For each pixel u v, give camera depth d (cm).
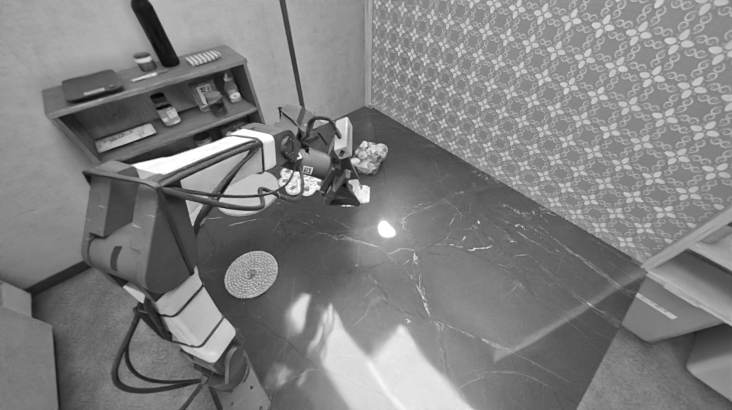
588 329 59.5
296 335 59.3
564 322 60.5
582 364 55.0
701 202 56.1
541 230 77.4
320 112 193.0
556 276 67.9
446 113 94.7
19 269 128.7
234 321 61.4
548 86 67.1
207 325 40.1
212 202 28.9
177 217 28.3
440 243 74.8
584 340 58.0
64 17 95.8
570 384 52.8
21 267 128.8
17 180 111.2
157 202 25.8
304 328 60.3
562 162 73.2
